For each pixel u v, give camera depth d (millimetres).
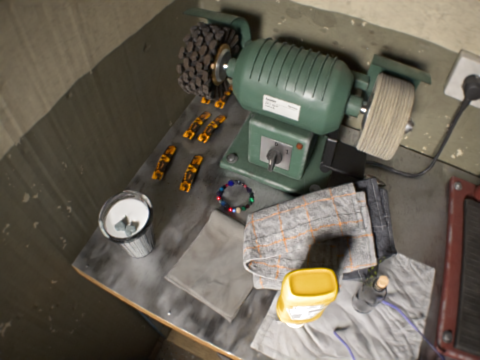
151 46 592
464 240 557
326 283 394
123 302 814
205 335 492
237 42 643
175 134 733
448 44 531
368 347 480
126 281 537
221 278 542
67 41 405
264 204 633
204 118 744
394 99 462
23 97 368
